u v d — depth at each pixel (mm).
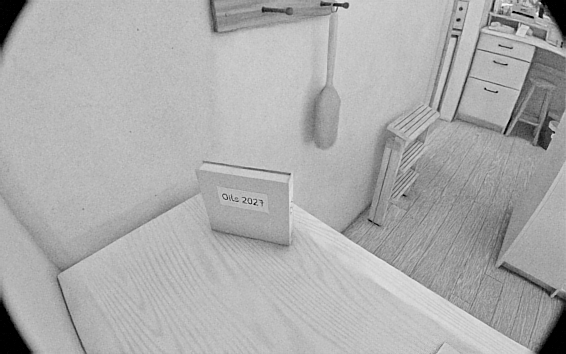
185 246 469
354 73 941
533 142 2291
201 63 517
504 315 1107
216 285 409
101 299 385
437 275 1310
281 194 397
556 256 1053
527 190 1450
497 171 1991
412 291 391
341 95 938
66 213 439
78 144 413
